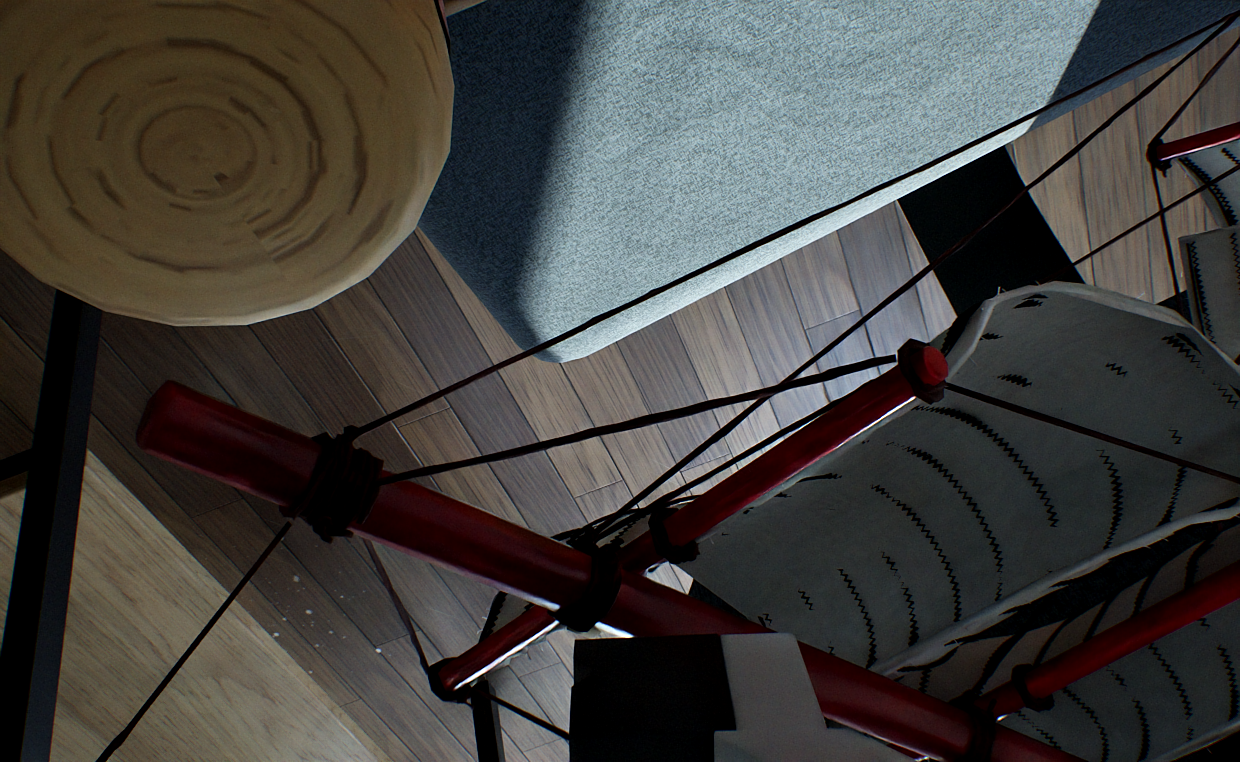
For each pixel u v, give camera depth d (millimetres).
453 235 625
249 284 134
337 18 117
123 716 1131
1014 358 120
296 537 1440
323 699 1178
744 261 665
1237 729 129
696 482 111
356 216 131
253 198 127
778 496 135
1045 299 109
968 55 606
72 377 964
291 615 1524
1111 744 152
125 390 1263
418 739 1734
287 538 1438
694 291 674
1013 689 123
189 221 128
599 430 90
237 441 89
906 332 1402
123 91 118
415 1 123
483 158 595
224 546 1429
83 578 1011
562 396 1372
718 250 655
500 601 129
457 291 1257
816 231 663
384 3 118
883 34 590
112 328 1213
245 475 90
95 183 123
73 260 128
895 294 123
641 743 79
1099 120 1261
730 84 593
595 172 611
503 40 559
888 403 89
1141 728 149
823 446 93
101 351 1228
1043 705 122
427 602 1553
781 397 1433
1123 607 127
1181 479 121
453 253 635
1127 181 1318
